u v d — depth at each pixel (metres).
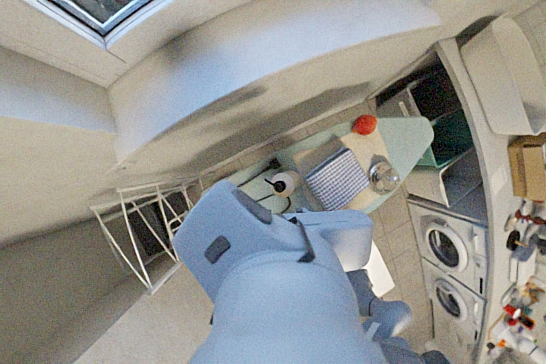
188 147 0.693
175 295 0.790
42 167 0.231
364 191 0.625
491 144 0.569
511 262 0.585
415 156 0.612
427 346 1.543
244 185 0.635
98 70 0.244
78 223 0.798
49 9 0.102
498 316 0.632
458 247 0.890
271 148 1.494
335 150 0.619
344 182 0.558
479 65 0.470
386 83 1.109
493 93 0.466
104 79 0.292
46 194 0.318
